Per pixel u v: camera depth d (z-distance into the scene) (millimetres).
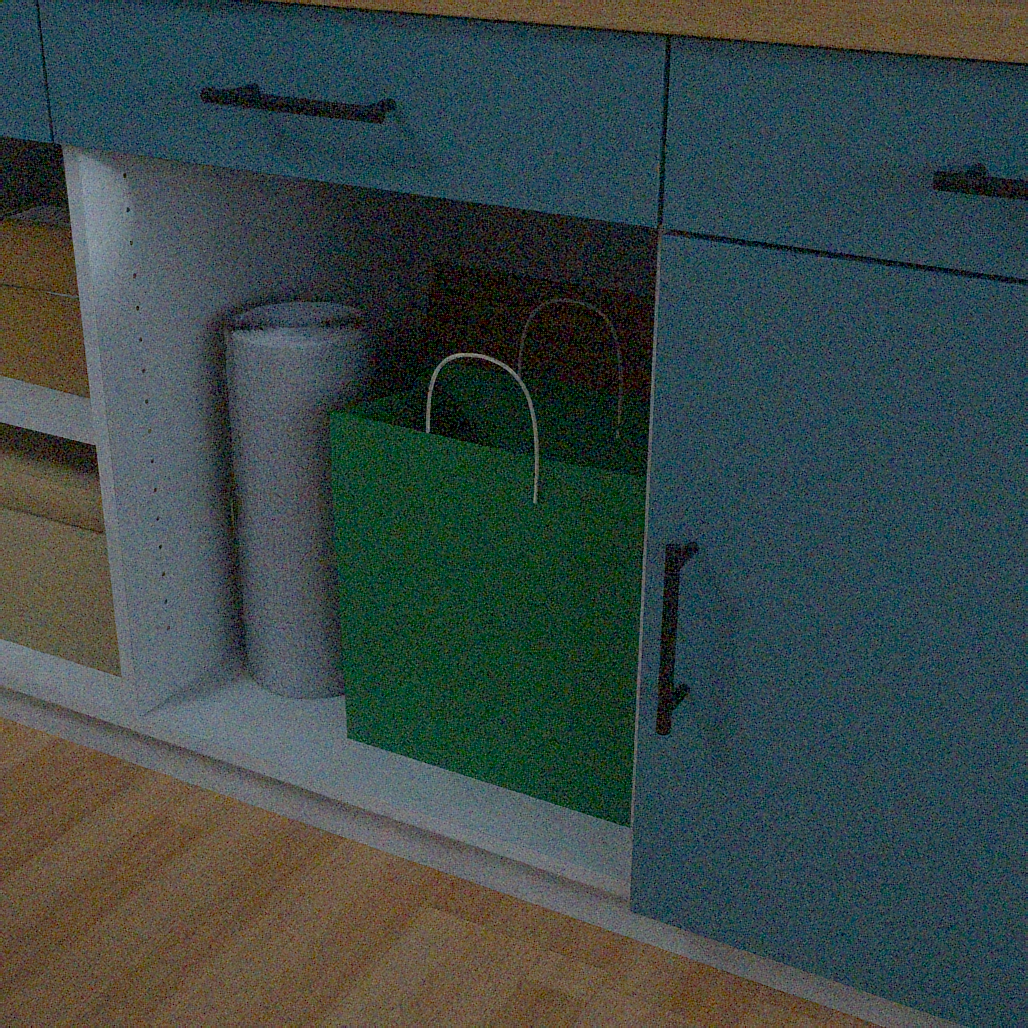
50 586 1730
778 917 1323
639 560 1366
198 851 1594
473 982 1424
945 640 1155
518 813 1509
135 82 1320
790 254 1102
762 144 1082
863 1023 1380
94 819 1642
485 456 1407
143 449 1572
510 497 1413
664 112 1113
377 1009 1392
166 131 1324
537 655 1465
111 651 1721
